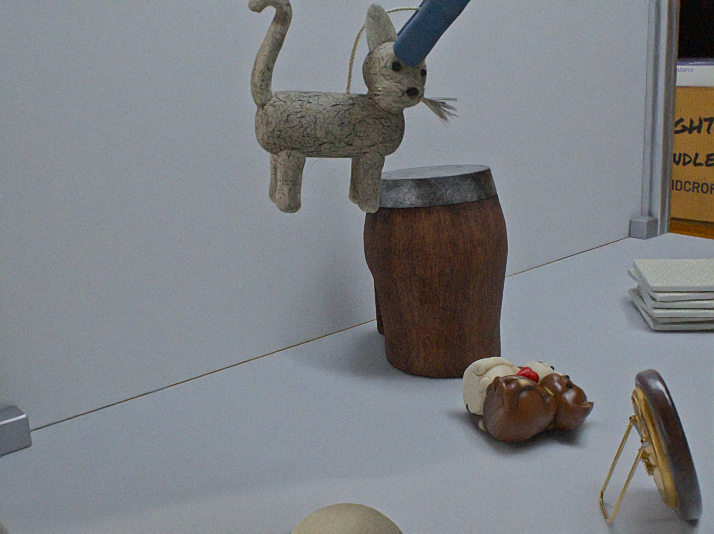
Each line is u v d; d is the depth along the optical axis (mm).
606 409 697
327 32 833
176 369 787
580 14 1079
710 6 2852
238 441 673
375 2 865
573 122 1107
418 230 738
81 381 729
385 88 482
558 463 616
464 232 738
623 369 774
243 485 607
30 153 669
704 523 534
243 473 624
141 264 747
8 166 660
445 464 623
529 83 1038
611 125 1162
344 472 618
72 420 724
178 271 771
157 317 766
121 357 749
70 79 679
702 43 2898
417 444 654
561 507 560
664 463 507
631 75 1173
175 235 763
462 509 564
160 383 779
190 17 737
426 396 738
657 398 507
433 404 722
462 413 703
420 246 738
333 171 866
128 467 640
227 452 656
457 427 679
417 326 764
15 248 674
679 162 1681
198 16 742
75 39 677
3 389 686
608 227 1198
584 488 582
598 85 1128
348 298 908
